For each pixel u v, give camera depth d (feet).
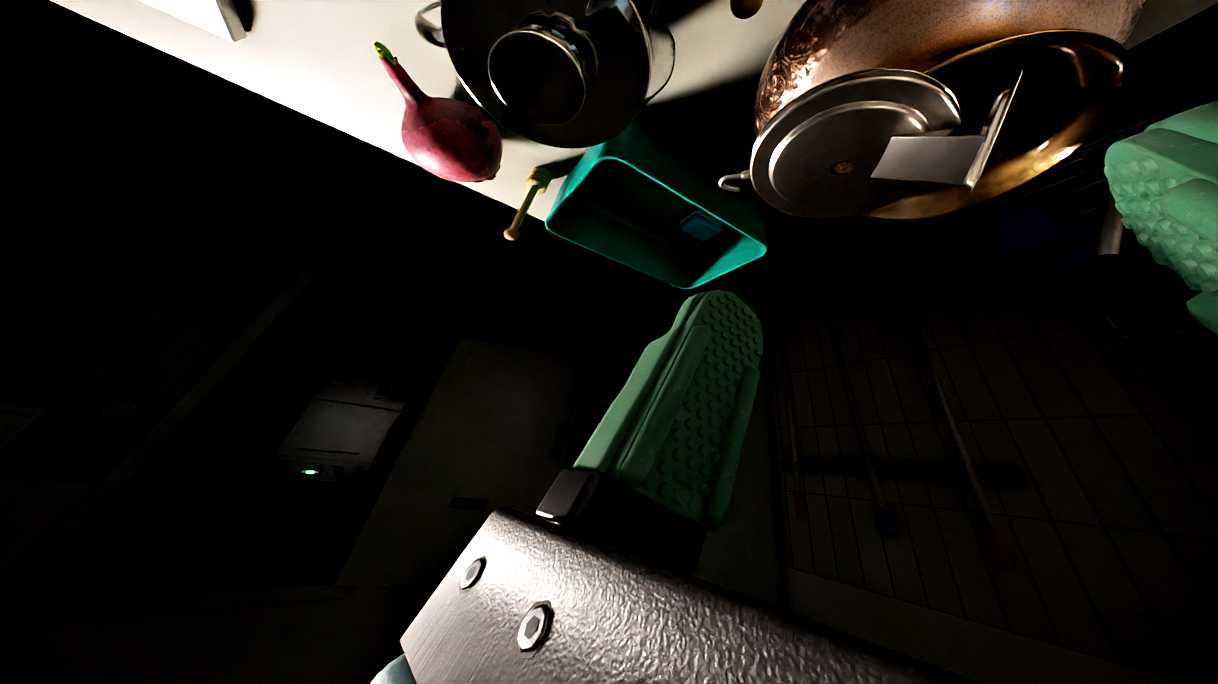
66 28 3.173
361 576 5.729
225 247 6.683
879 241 4.677
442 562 6.136
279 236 6.163
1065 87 0.414
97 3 0.768
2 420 4.639
